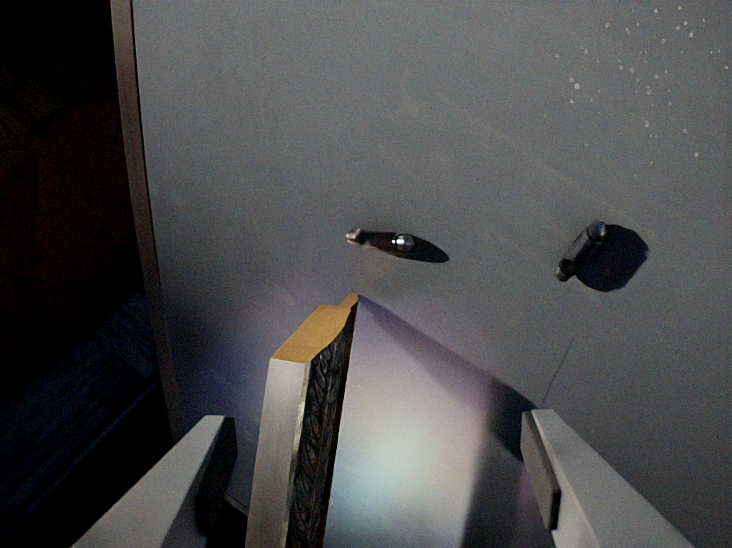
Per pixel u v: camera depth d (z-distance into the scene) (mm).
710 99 217
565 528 127
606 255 273
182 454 142
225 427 157
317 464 329
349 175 321
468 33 251
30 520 1718
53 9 1309
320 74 297
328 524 532
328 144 317
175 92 349
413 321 352
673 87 222
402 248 317
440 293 332
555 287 295
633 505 116
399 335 363
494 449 376
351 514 502
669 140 233
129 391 1915
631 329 286
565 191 267
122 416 1920
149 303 481
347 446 450
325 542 555
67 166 1282
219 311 439
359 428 431
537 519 392
